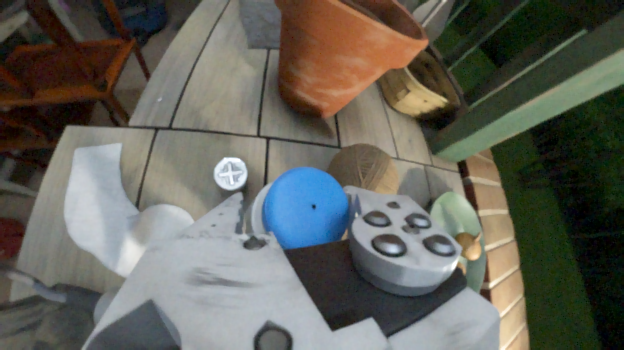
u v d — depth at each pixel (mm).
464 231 263
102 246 116
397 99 274
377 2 160
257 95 218
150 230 131
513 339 220
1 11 298
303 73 164
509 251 284
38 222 99
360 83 165
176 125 175
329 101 195
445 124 326
